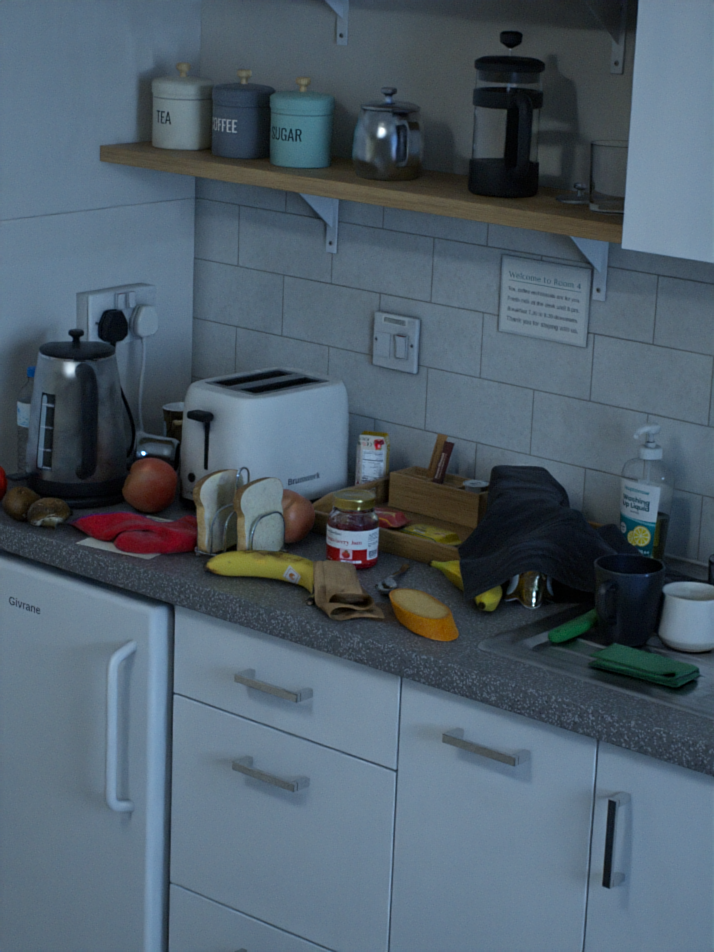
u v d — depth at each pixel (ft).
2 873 11.426
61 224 11.731
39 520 10.847
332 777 9.932
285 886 10.237
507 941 9.450
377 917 9.904
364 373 11.877
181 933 10.741
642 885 8.952
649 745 8.712
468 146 11.227
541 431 11.209
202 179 12.379
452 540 10.727
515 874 9.360
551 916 9.276
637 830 8.921
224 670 10.249
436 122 11.327
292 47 11.843
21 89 11.350
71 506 11.218
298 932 10.235
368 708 9.725
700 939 8.817
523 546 9.994
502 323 11.232
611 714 8.803
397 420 11.789
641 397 10.798
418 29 11.299
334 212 11.799
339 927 10.063
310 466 11.260
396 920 9.835
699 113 9.224
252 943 10.440
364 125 10.893
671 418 10.710
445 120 11.290
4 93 11.272
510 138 10.427
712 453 10.599
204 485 10.444
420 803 9.628
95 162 11.828
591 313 10.898
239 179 11.237
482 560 10.173
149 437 11.733
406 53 11.373
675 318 10.601
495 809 9.369
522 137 10.261
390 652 9.479
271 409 10.999
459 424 11.531
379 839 9.816
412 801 9.656
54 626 10.844
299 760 10.044
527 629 9.698
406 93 11.416
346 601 9.889
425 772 9.580
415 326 11.563
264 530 10.480
